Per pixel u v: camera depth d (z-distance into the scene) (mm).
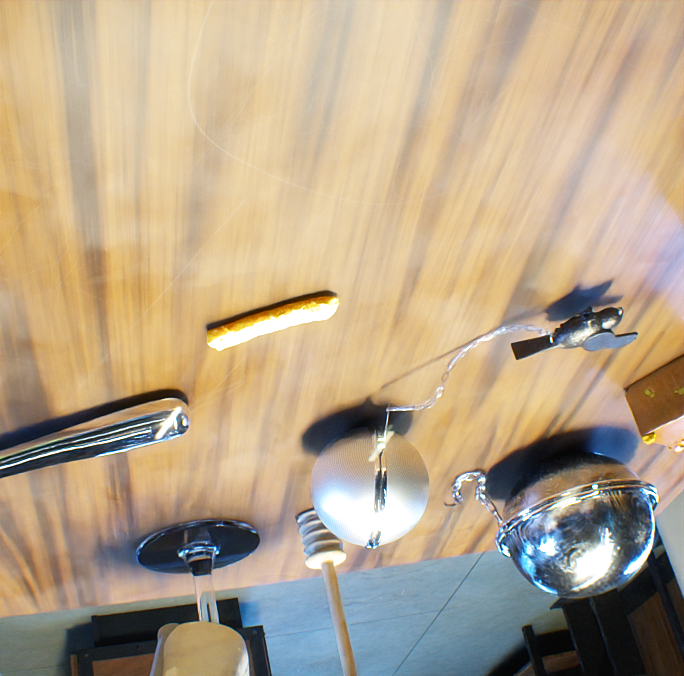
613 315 349
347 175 279
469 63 251
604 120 280
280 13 226
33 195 260
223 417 383
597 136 286
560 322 374
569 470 457
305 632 3297
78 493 414
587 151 291
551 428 455
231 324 326
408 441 401
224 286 312
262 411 385
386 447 387
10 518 422
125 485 416
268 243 298
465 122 270
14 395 340
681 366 418
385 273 324
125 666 2659
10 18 211
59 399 348
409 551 559
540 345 358
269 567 536
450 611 3441
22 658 2972
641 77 268
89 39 221
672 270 358
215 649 132
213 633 135
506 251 327
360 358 366
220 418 383
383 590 3067
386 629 3470
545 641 4194
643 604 3558
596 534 441
